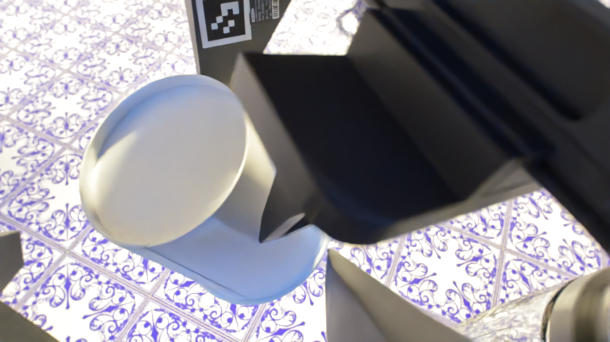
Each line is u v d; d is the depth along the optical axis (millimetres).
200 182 108
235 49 134
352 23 387
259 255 127
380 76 52
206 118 117
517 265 240
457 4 53
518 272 238
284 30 374
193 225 104
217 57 133
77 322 208
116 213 112
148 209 109
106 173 119
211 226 100
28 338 200
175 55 344
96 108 302
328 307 85
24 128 286
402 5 57
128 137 122
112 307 214
